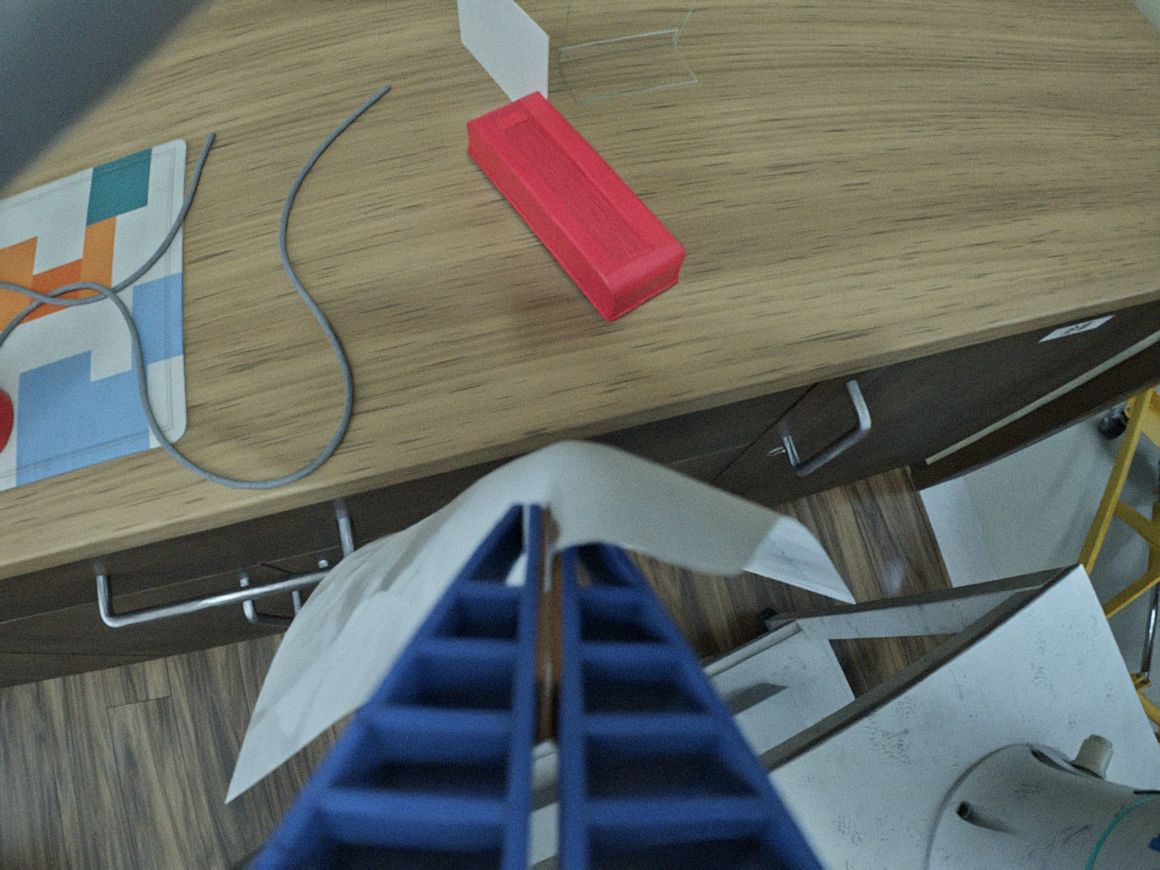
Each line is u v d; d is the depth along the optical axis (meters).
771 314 0.360
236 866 0.704
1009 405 0.810
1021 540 1.220
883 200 0.395
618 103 0.404
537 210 0.338
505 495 0.118
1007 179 0.416
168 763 0.983
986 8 0.493
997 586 0.509
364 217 0.363
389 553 0.186
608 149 0.390
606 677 0.072
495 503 0.120
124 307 0.328
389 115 0.390
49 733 0.972
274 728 0.174
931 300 0.373
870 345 0.359
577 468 0.097
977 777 0.364
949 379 0.523
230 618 0.711
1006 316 0.375
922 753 0.377
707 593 1.150
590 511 0.083
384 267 0.354
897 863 0.354
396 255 0.356
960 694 0.391
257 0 0.426
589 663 0.070
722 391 0.346
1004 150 0.426
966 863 0.328
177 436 0.313
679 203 0.380
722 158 0.395
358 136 0.383
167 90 0.392
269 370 0.330
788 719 0.787
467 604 0.079
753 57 0.430
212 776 0.985
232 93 0.392
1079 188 0.424
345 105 0.391
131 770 0.971
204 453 0.314
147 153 0.371
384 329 0.342
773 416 0.468
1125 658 1.149
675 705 0.073
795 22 0.450
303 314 0.342
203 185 0.366
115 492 0.303
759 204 0.385
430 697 0.073
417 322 0.344
